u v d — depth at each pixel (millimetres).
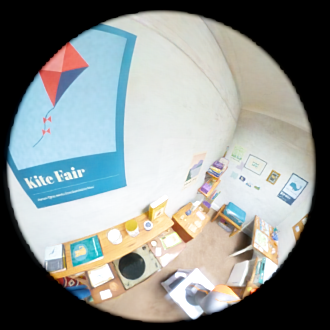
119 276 429
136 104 245
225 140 1151
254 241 700
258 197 1197
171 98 307
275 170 889
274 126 771
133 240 405
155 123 326
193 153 630
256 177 1227
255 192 1255
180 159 559
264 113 851
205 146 725
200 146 659
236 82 594
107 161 275
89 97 151
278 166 833
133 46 122
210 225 1699
